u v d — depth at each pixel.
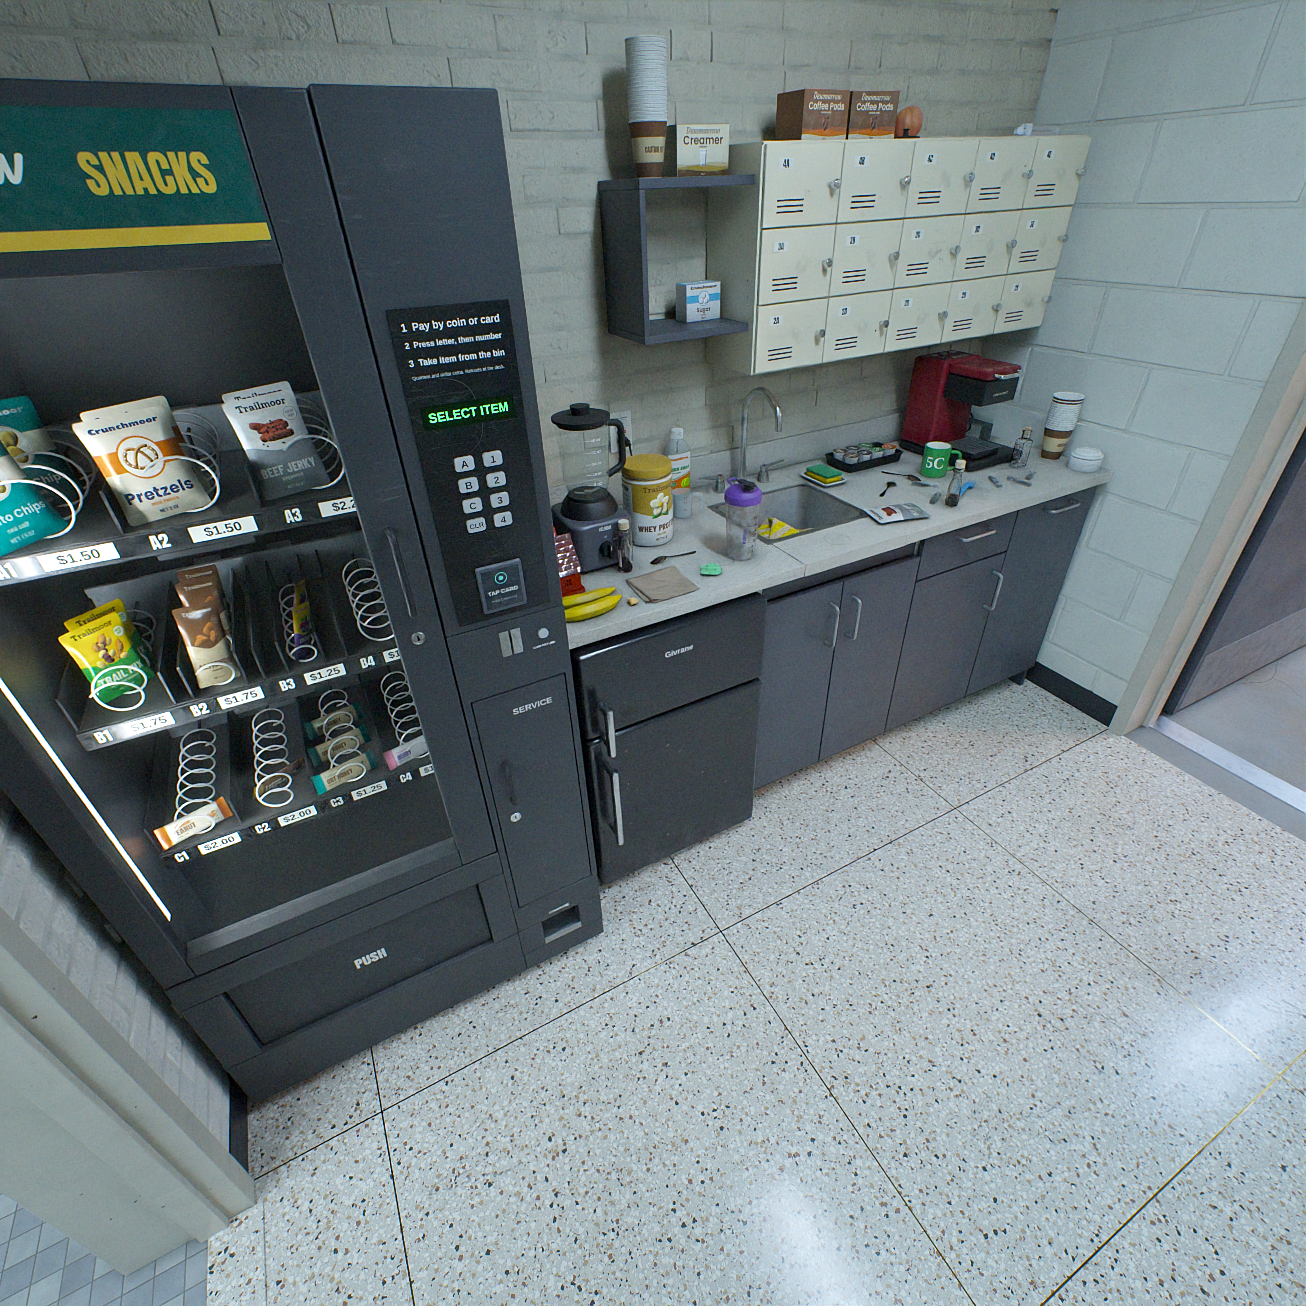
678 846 2.054
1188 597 2.168
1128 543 2.283
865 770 2.389
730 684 1.806
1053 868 2.030
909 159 1.755
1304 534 2.302
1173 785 2.288
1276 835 2.107
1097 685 2.527
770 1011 1.706
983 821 2.185
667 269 1.846
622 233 1.628
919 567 2.030
